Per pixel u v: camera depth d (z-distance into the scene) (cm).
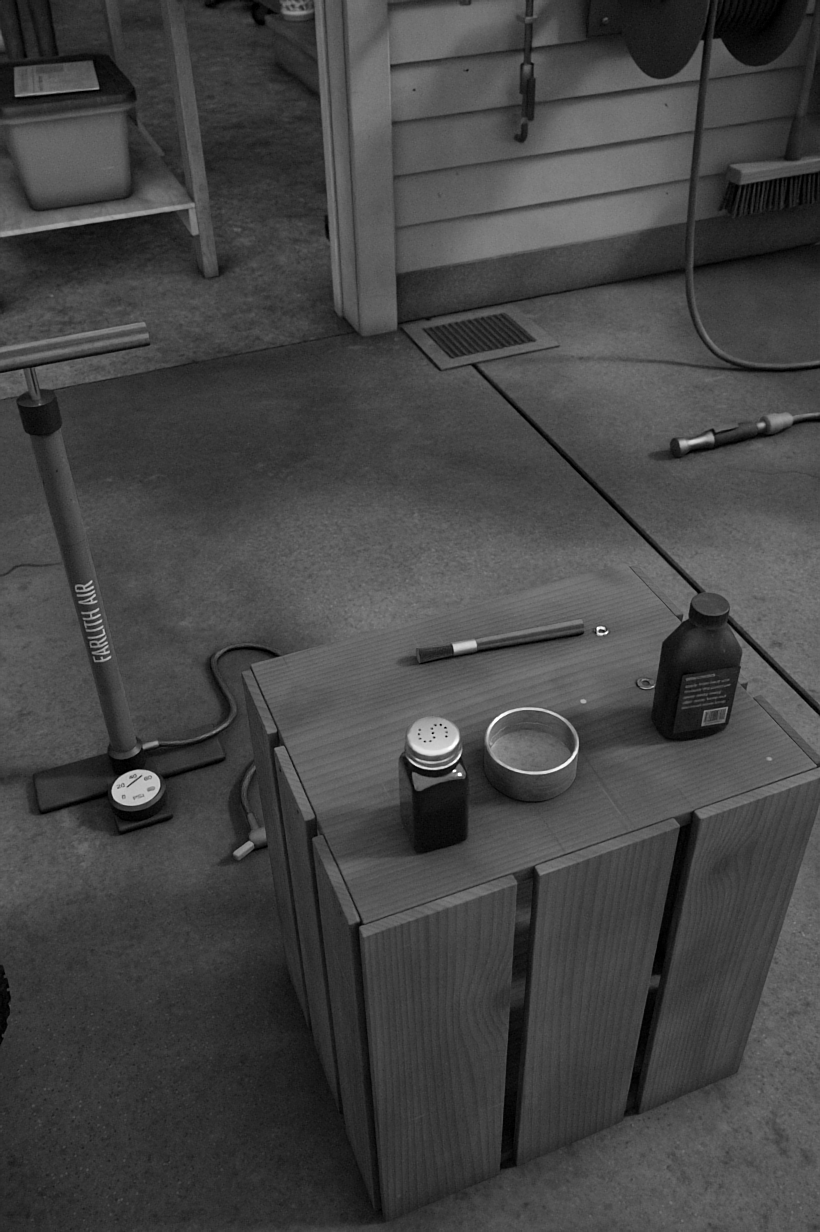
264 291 289.5
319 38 239.1
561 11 243.8
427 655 103.3
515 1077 119.7
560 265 279.5
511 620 108.5
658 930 96.6
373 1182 107.1
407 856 86.4
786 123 281.6
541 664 103.4
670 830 88.1
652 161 273.3
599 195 273.7
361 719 98.3
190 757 158.6
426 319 274.7
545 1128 111.2
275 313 278.6
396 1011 88.4
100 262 307.7
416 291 268.8
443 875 85.0
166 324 275.1
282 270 300.1
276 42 471.6
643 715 97.9
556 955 92.7
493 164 258.7
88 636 141.1
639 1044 122.3
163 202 285.2
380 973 84.5
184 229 326.0
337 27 230.1
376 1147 103.3
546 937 90.4
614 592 111.6
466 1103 101.9
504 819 89.1
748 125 277.9
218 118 415.5
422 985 87.7
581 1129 114.6
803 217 298.9
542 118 256.5
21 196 291.4
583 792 91.1
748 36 235.5
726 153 279.6
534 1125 109.9
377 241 254.5
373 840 87.7
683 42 219.5
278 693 101.2
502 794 91.2
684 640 89.9
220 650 176.9
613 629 107.1
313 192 348.6
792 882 100.7
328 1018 107.4
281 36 463.0
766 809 91.7
